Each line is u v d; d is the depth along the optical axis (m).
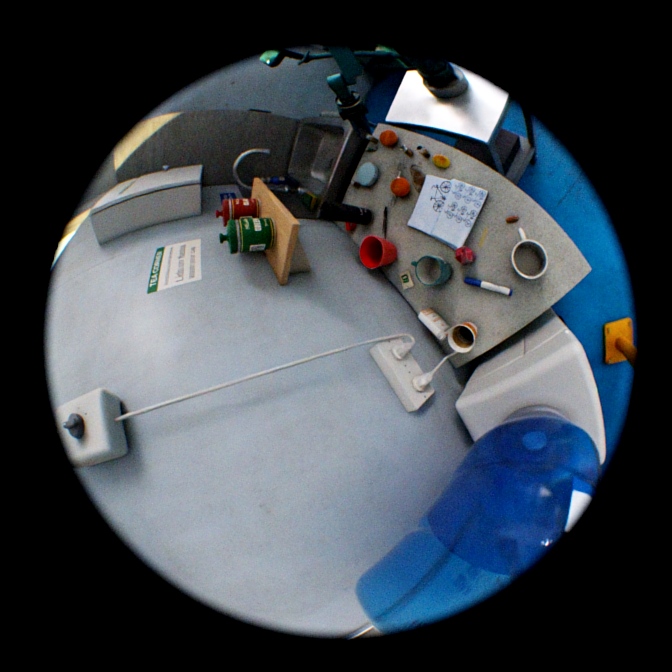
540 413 0.183
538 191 0.400
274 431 0.266
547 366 0.182
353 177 0.571
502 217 0.273
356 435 0.313
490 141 0.195
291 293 0.434
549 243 0.203
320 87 0.585
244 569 0.114
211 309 0.329
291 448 0.262
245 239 0.330
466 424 0.340
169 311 0.284
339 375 0.367
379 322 0.496
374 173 0.472
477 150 0.405
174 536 0.099
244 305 0.366
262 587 0.100
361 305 0.505
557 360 0.165
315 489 0.237
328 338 0.405
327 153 0.687
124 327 0.218
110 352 0.182
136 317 0.240
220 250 0.422
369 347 0.435
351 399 0.349
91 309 0.175
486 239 0.330
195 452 0.196
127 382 0.184
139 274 0.280
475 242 0.356
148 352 0.229
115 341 0.196
